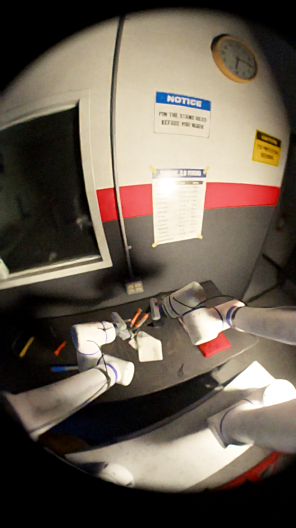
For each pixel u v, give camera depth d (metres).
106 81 0.345
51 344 0.664
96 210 0.643
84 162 0.508
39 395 0.130
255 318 0.385
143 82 0.404
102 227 0.701
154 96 0.460
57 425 0.565
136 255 0.878
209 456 0.296
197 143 0.660
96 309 0.974
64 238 3.425
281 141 0.814
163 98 0.478
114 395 0.525
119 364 0.458
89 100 0.367
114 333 0.562
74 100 0.342
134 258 0.883
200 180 0.781
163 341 0.825
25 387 0.370
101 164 0.550
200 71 0.433
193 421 0.459
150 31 0.233
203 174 0.768
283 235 2.563
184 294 0.574
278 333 0.295
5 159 1.461
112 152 0.531
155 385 0.605
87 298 0.891
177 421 0.458
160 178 0.693
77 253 2.929
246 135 0.717
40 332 0.703
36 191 2.962
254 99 0.590
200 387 1.199
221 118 0.617
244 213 1.048
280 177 1.000
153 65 0.363
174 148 0.636
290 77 0.514
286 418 0.114
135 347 0.772
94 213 0.646
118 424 0.790
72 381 0.237
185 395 1.125
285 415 0.121
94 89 0.348
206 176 0.780
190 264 1.103
